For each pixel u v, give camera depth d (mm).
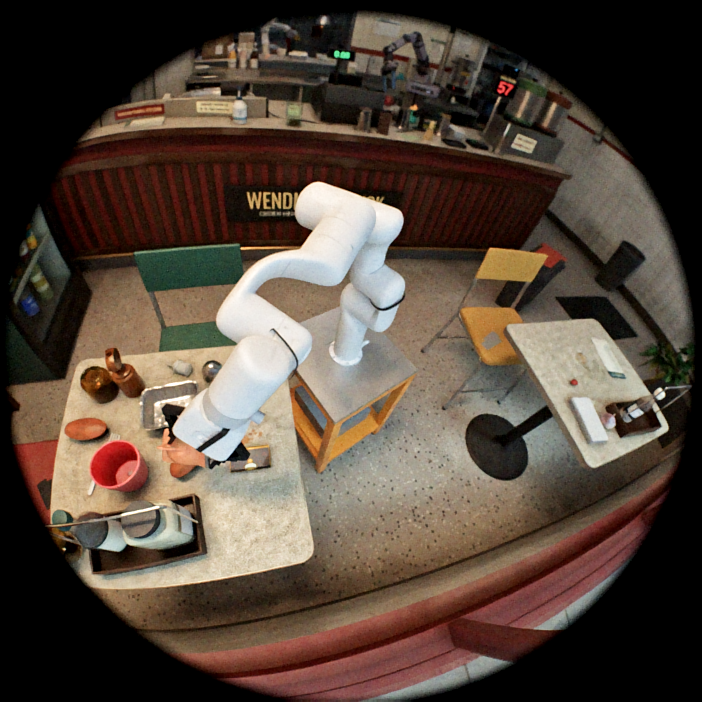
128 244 1869
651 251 2641
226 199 1799
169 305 1890
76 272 1618
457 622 672
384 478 1489
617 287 3097
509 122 1913
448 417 1757
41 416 1330
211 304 1953
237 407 386
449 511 1442
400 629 710
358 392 1028
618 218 2941
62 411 1374
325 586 1177
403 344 2031
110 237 1790
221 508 652
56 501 575
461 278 2596
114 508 604
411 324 2156
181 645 681
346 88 1592
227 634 822
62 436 663
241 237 2064
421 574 1239
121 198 1613
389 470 1517
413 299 2320
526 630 470
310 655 646
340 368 1073
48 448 853
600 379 1108
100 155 1383
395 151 1814
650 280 2711
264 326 409
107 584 510
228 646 660
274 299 2073
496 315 1623
